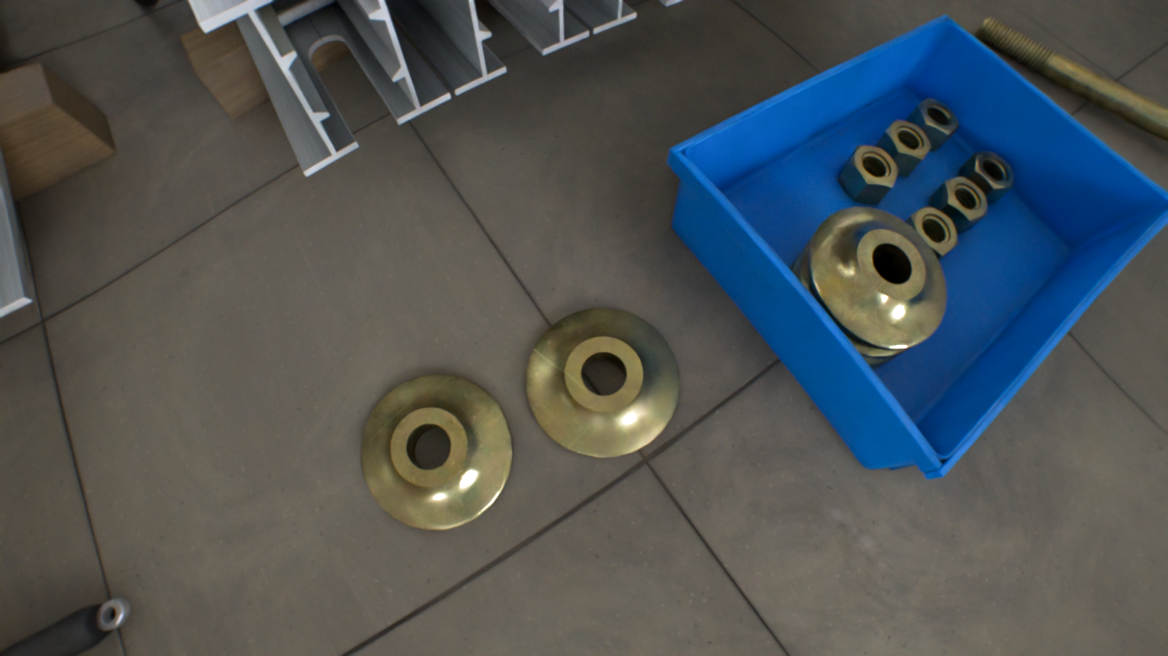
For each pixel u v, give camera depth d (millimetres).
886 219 449
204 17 289
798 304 396
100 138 554
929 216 515
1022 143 536
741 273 463
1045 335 393
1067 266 518
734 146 485
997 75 520
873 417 394
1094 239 515
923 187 575
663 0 549
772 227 544
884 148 568
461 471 426
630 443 453
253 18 307
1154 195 451
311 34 521
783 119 499
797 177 570
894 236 424
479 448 441
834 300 417
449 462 426
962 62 548
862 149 540
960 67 553
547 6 465
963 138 602
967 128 589
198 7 293
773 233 541
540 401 464
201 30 541
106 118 598
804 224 547
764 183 565
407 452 430
